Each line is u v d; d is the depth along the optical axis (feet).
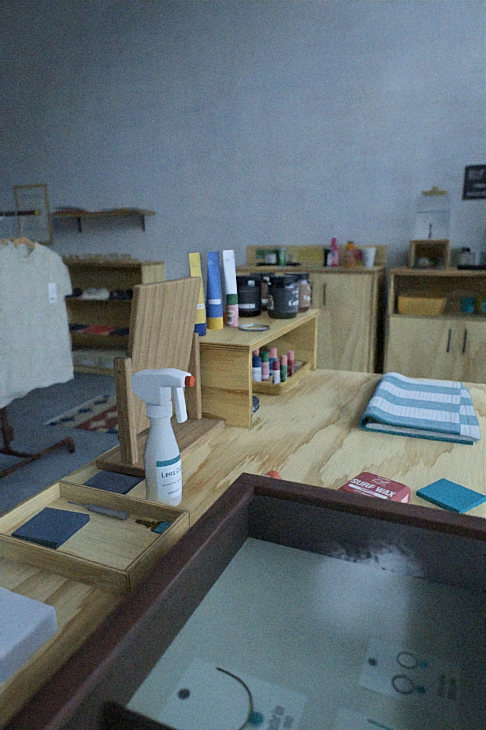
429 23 9.549
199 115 11.794
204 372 3.245
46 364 7.597
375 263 10.938
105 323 14.303
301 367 4.445
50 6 12.672
